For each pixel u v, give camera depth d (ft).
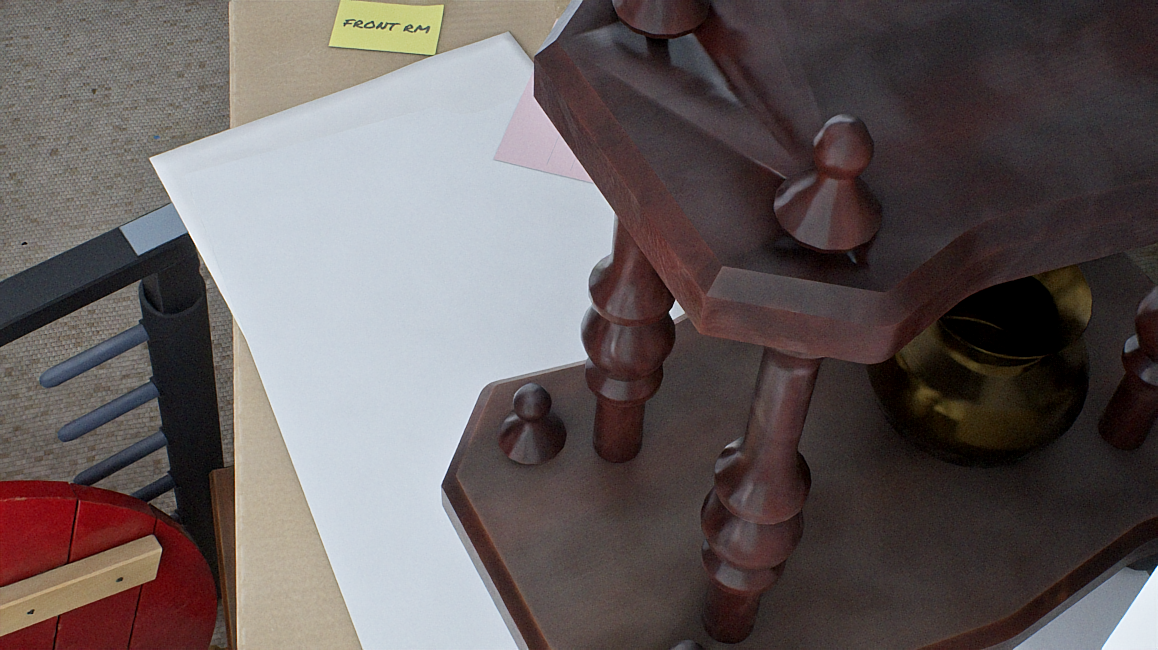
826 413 2.542
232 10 3.626
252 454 2.872
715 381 2.570
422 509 2.812
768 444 1.870
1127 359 2.386
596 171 1.701
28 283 3.553
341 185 3.291
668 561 2.355
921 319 1.586
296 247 3.179
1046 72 1.744
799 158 1.640
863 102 1.698
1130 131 1.692
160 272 3.735
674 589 2.326
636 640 2.271
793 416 1.822
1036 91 1.724
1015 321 2.623
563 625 2.280
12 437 6.465
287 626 2.662
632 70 1.710
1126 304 2.721
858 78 1.721
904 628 2.307
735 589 2.107
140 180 7.391
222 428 6.548
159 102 7.720
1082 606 2.762
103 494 4.143
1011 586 2.361
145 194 7.338
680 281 1.595
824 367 2.600
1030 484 2.477
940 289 1.570
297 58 3.534
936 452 2.435
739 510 1.951
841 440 2.510
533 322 3.091
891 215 1.596
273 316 3.066
